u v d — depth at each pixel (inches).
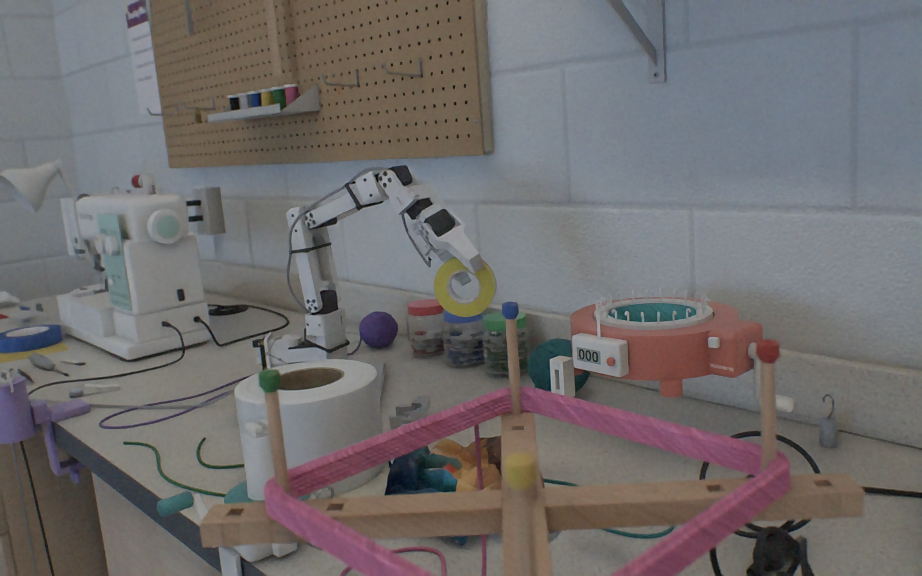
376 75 55.00
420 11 50.53
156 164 89.07
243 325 64.91
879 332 34.38
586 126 44.06
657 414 38.61
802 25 34.58
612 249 44.21
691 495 17.73
